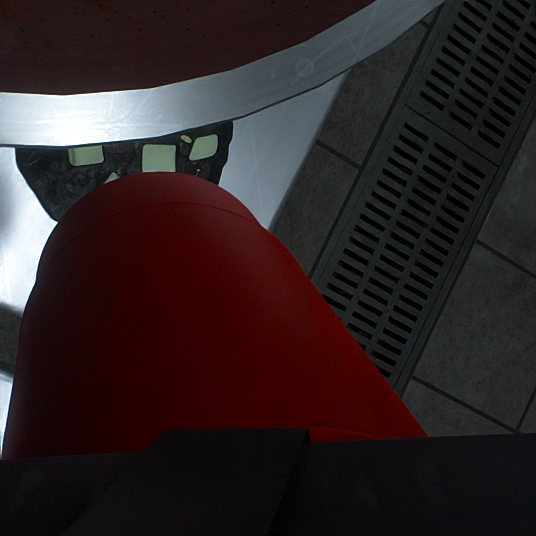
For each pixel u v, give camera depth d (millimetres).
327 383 169
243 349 176
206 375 167
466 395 1585
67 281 234
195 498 67
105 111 311
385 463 79
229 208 275
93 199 285
